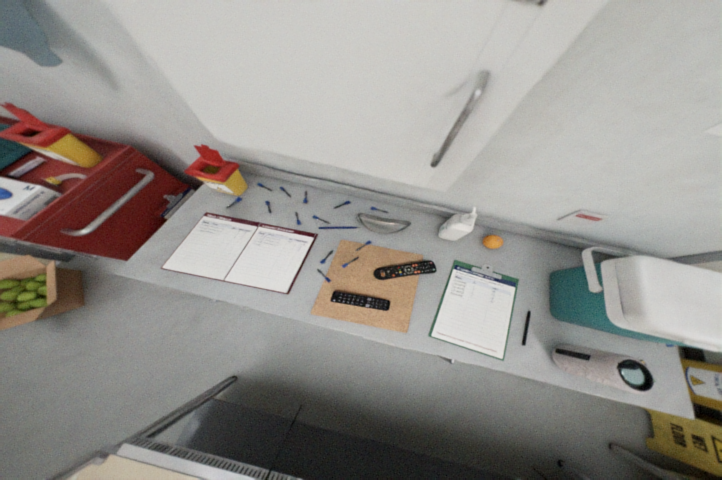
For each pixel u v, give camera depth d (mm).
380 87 261
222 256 724
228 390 1256
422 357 1408
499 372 1402
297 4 204
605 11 293
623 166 507
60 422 1143
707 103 360
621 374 500
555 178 590
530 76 215
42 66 644
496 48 201
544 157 534
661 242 750
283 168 873
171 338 1351
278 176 875
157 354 1308
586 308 616
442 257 791
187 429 1004
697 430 1175
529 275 785
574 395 1376
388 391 1312
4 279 1284
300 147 406
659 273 531
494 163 590
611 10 291
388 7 191
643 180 530
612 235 779
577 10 167
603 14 295
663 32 298
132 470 596
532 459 1220
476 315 702
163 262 708
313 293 699
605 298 577
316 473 971
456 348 658
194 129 765
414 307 703
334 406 1260
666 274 532
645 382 504
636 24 297
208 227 767
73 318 1359
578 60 347
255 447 994
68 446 1106
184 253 718
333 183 846
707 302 506
